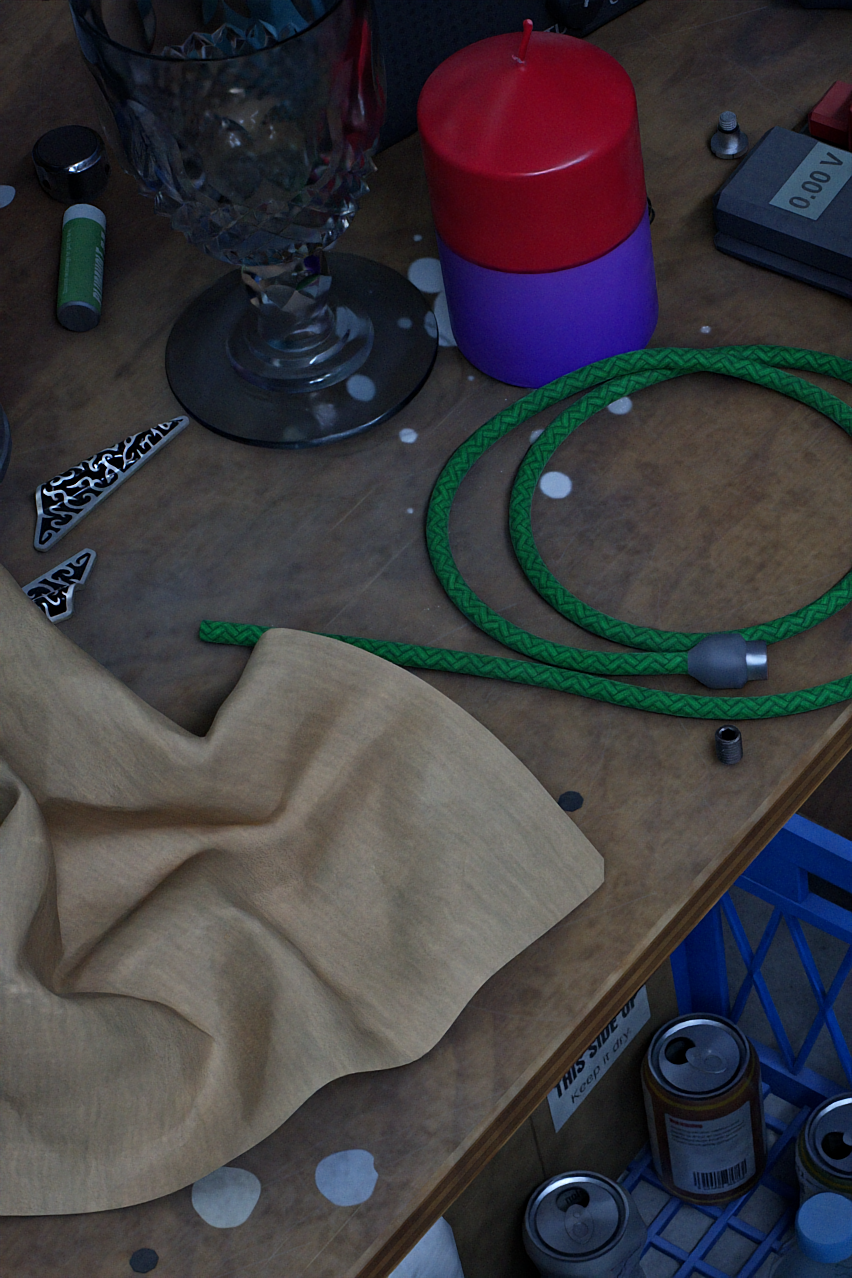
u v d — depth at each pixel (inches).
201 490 39.92
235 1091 34.49
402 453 40.19
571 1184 66.23
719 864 36.42
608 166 38.19
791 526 39.28
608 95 38.26
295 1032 34.09
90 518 39.70
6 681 35.12
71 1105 33.47
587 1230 65.59
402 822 35.86
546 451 39.80
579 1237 65.50
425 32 42.16
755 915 75.30
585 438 40.24
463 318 40.30
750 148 43.27
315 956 35.60
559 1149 67.34
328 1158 34.21
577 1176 66.35
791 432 40.20
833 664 37.98
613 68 38.64
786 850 63.66
